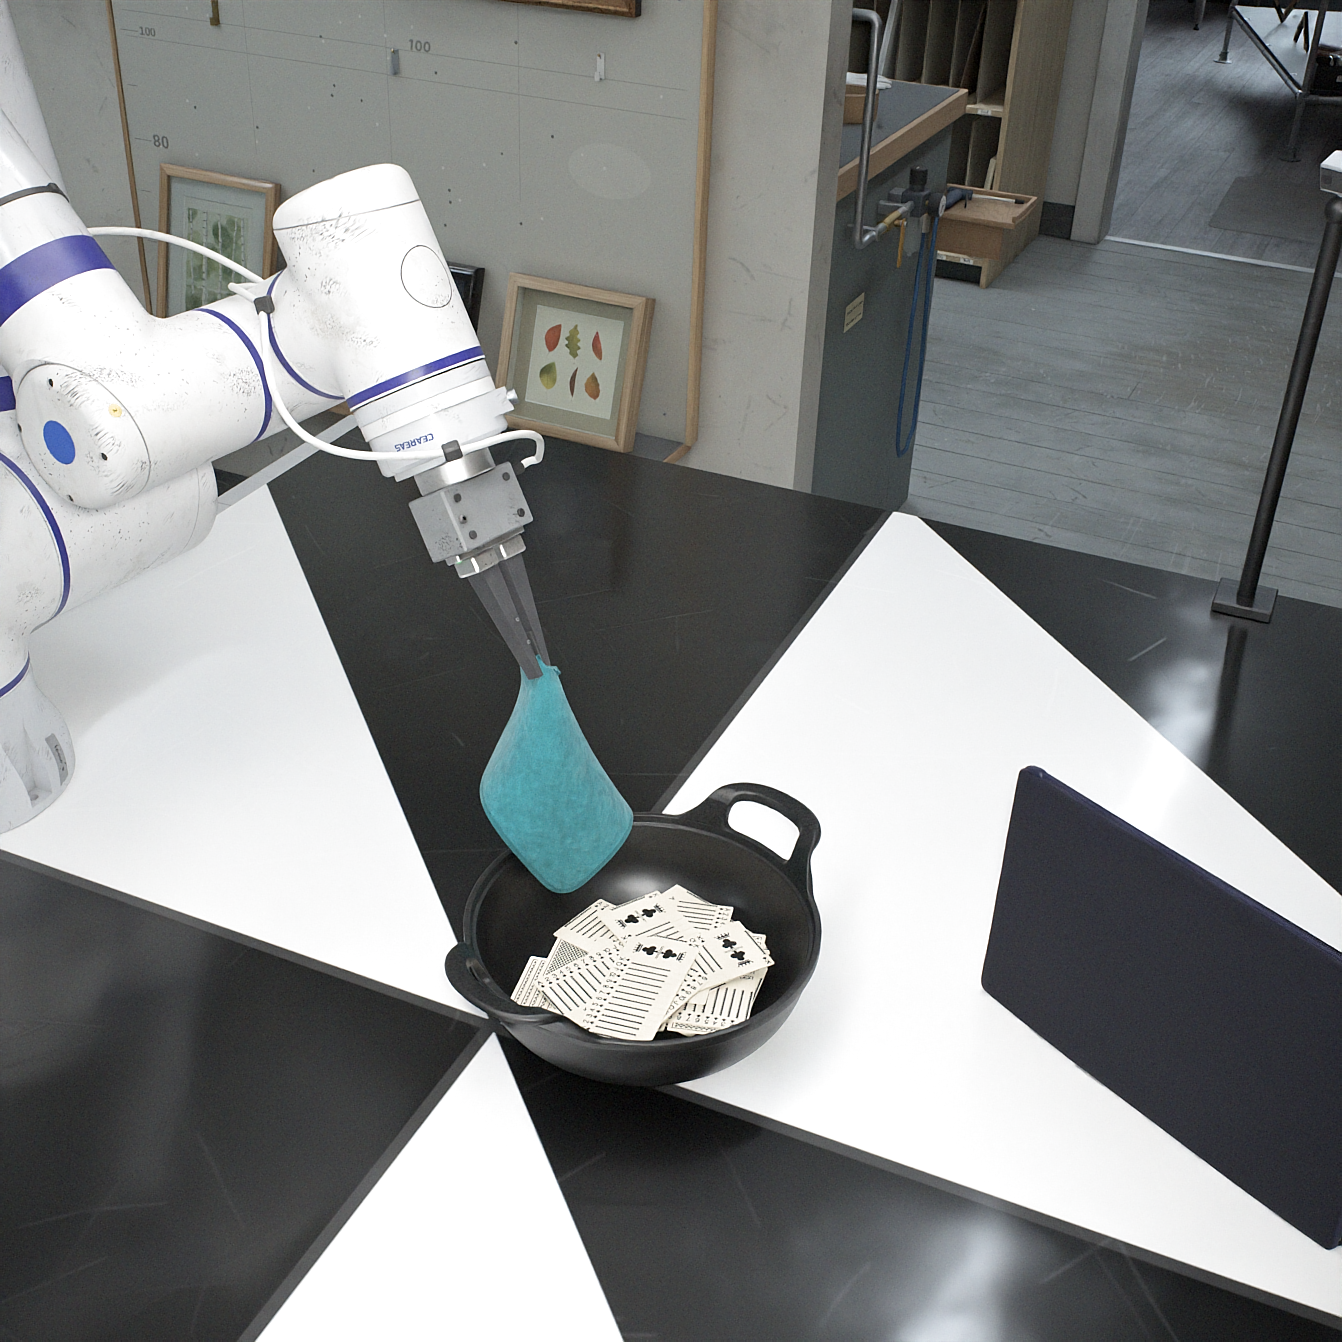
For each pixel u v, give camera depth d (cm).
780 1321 99.4
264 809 140.5
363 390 112.6
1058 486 393.0
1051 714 157.3
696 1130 111.9
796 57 264.3
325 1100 113.1
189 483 144.4
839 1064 117.6
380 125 299.3
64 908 128.9
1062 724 155.9
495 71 284.6
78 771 144.3
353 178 109.7
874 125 311.2
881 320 330.1
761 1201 107.0
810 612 172.3
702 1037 108.0
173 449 110.6
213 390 112.3
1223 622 173.4
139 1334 97.2
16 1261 101.2
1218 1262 104.1
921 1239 104.9
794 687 159.8
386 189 110.7
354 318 111.0
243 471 357.0
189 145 319.5
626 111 277.7
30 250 107.9
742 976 119.9
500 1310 99.4
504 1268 101.9
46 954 124.4
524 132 287.6
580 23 274.0
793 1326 99.1
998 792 146.2
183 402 110.4
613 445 295.4
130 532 140.2
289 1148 109.4
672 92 272.7
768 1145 111.0
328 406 121.2
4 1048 116.2
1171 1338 99.3
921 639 168.4
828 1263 103.1
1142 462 406.3
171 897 130.5
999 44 498.5
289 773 145.1
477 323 305.9
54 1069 114.6
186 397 110.6
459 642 164.8
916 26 503.8
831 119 271.0
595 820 124.0
